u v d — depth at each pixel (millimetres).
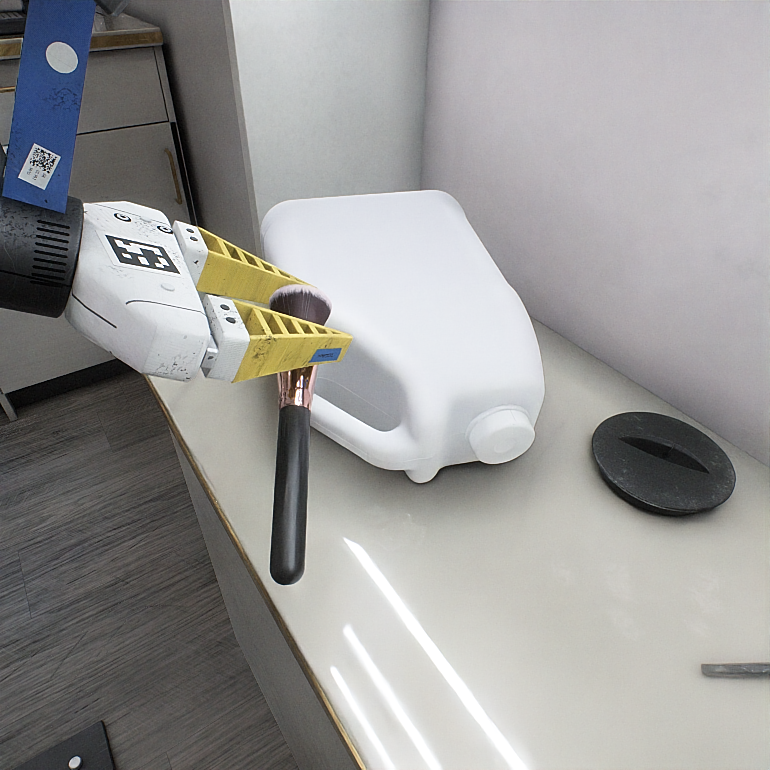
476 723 288
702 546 373
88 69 1227
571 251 516
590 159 466
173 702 997
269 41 490
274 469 421
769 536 380
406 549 369
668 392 482
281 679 599
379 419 402
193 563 1216
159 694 1007
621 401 487
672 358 467
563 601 342
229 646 1077
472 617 333
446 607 338
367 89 566
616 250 476
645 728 287
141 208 302
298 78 522
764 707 295
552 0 444
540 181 518
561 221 514
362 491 406
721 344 427
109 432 1523
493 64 516
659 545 374
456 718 290
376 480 414
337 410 377
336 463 427
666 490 387
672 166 411
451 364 361
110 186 1378
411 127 619
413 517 389
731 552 370
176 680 1026
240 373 252
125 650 1067
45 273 224
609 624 330
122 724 967
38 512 1313
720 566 361
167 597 1153
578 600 342
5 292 223
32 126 205
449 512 393
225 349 239
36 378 1527
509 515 391
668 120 402
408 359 359
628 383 507
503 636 324
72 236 227
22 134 206
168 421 478
